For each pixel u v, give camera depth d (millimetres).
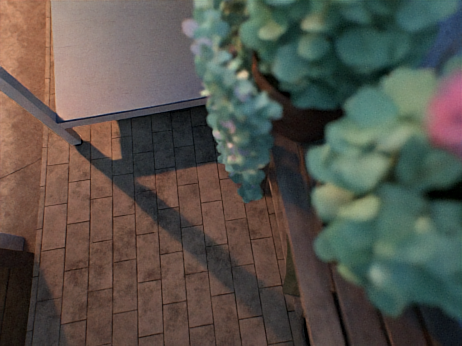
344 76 504
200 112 1692
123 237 1482
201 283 1401
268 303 1366
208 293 1387
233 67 477
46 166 1615
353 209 341
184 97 1450
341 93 519
